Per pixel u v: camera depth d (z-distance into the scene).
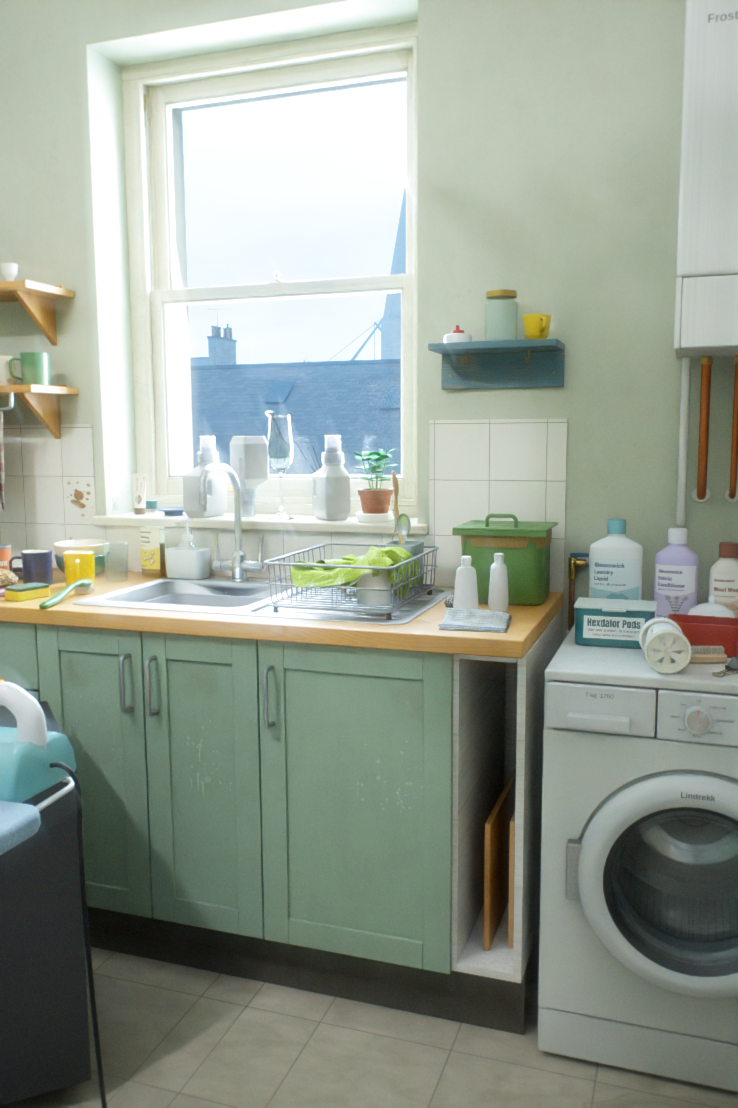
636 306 2.294
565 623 2.449
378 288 2.705
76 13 2.696
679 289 1.980
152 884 2.258
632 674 1.827
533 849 2.096
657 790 1.786
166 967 2.330
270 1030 2.080
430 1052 2.002
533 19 2.290
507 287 2.391
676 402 2.291
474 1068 1.951
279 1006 2.168
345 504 2.650
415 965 2.052
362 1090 1.887
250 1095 1.875
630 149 2.254
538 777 2.129
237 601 2.557
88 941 1.216
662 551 2.209
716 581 2.176
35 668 2.293
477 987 2.079
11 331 2.906
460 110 2.375
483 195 2.382
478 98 2.356
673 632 1.813
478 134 2.367
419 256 2.456
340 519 2.657
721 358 2.245
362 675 2.016
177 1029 2.086
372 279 2.705
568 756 1.879
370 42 2.602
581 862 1.857
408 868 2.037
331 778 2.071
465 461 2.475
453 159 2.396
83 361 2.834
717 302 1.959
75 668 2.263
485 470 2.461
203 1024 2.103
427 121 2.405
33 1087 1.799
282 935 2.155
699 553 2.317
